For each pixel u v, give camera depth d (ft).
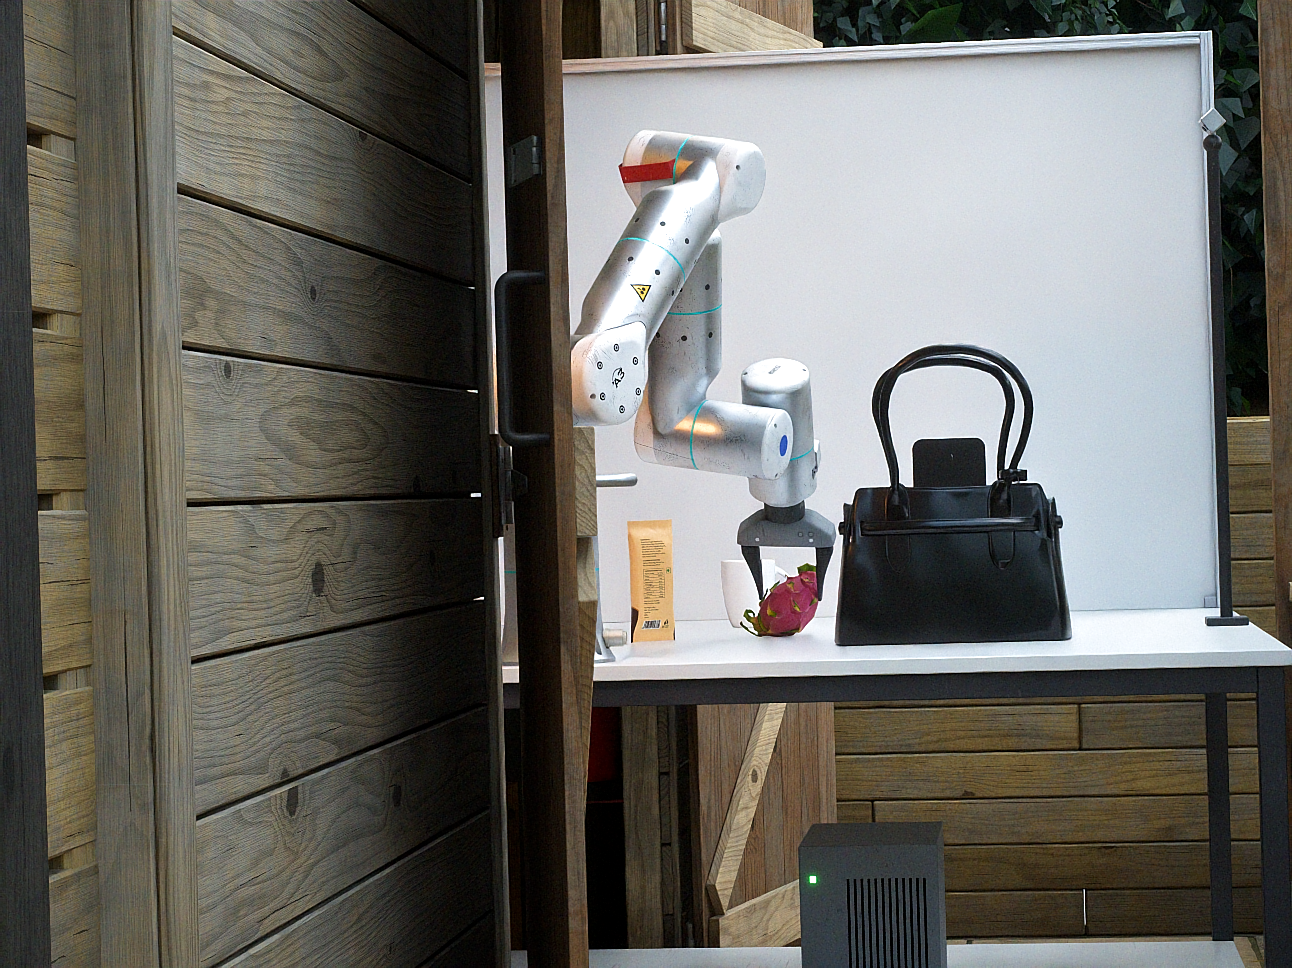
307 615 9.335
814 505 17.726
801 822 19.792
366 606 10.142
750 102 17.759
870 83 17.683
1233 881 22.742
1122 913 22.843
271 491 8.948
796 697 13.501
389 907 10.374
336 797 9.664
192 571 8.100
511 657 13.713
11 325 6.765
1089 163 17.549
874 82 17.681
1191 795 22.792
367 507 10.201
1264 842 13.282
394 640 10.579
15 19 6.852
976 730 22.964
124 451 7.708
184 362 8.083
